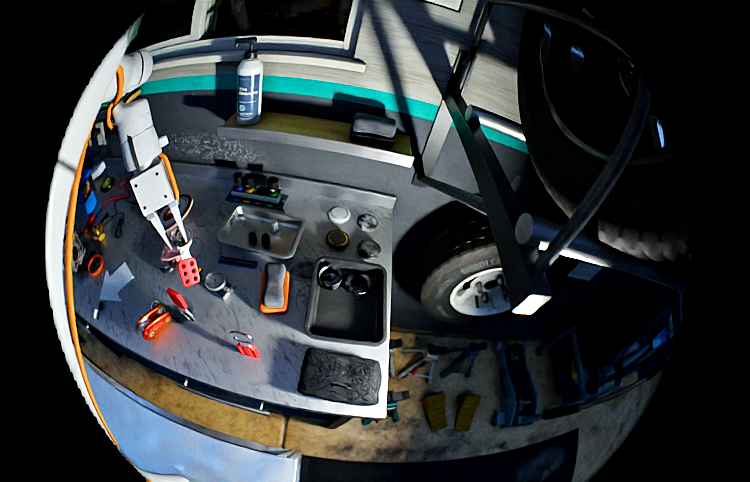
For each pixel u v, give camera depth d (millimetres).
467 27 482
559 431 1250
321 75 610
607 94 420
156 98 612
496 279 863
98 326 432
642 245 184
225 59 540
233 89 629
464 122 491
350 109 679
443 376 1447
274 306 580
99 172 688
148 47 485
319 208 841
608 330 1037
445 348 1266
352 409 506
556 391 1458
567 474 972
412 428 1241
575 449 1124
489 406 1366
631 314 896
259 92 575
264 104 669
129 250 598
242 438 1034
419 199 886
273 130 623
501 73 557
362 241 776
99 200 665
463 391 1415
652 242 165
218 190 809
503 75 560
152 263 598
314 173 837
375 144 648
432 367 1347
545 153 369
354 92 643
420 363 1306
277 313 601
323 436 1142
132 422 320
